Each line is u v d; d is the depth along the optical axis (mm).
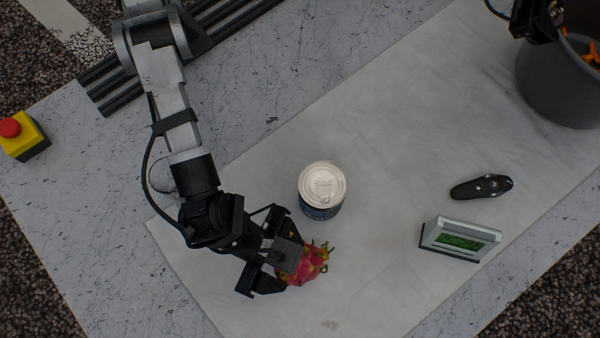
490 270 872
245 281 718
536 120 962
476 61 1004
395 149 943
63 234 891
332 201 798
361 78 992
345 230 894
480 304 854
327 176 812
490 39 1021
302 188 804
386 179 921
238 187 919
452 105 973
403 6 1047
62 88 984
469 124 960
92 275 869
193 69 998
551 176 927
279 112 968
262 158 937
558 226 898
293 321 844
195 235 620
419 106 972
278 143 947
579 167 933
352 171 929
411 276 868
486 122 962
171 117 607
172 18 615
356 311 849
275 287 763
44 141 921
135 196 914
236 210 624
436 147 945
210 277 867
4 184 921
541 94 889
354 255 880
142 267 873
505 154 941
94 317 846
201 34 994
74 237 890
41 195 914
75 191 917
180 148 612
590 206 910
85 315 847
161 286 863
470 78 992
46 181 923
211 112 968
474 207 908
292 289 861
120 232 893
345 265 874
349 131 949
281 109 970
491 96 977
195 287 862
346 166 932
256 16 1029
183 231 609
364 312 849
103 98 977
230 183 921
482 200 912
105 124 960
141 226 896
